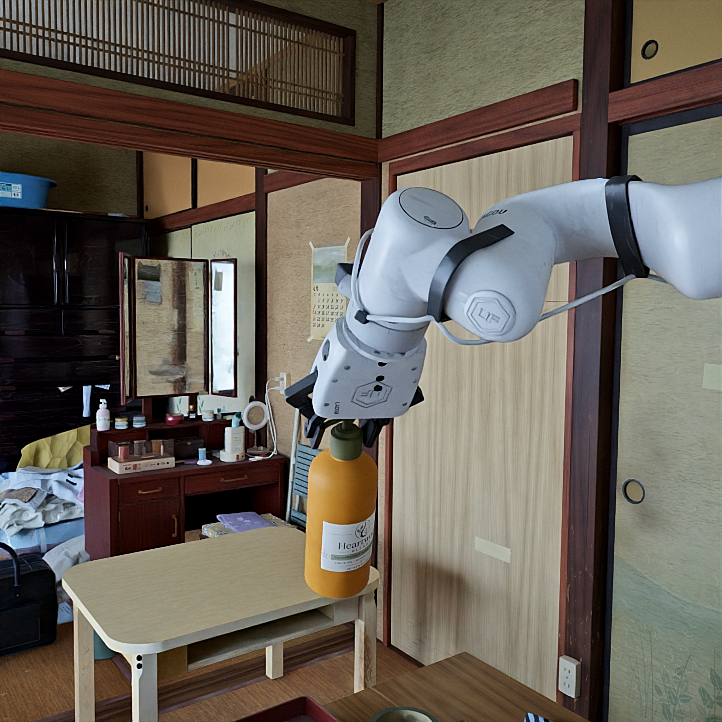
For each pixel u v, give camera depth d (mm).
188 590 1879
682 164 1725
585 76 1875
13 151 4372
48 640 2646
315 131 2439
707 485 1698
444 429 2391
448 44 2312
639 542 1852
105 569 2023
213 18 2262
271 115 2370
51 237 3985
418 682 1084
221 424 3347
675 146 1738
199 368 3326
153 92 2135
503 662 2203
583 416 1913
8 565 2654
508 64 2106
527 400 2092
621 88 1848
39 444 3954
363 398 688
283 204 3223
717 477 1678
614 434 1902
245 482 3105
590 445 1897
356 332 628
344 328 648
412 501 2542
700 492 1713
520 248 550
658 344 1791
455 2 2280
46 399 4021
